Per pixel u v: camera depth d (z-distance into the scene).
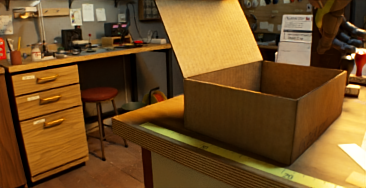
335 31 0.400
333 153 0.275
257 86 0.476
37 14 1.929
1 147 1.388
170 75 2.351
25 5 1.888
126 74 2.724
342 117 0.377
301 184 0.226
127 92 2.769
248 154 0.285
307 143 0.283
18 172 1.477
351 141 0.300
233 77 0.417
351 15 0.505
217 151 0.294
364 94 0.490
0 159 1.390
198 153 0.295
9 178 1.439
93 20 2.339
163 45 2.193
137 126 0.370
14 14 1.825
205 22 0.403
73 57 1.633
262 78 0.480
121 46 2.078
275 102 0.256
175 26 0.359
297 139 0.256
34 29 1.973
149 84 2.978
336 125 0.349
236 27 0.452
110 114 2.559
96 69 2.456
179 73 3.313
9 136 1.415
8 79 1.446
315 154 0.276
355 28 0.443
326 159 0.264
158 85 3.082
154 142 0.345
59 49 1.875
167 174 0.360
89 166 1.892
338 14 0.374
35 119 1.521
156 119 0.396
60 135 1.658
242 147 0.295
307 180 0.230
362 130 0.328
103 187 1.642
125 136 0.389
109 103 2.623
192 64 0.356
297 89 0.435
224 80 0.401
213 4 0.432
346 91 0.477
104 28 2.275
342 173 0.236
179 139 0.327
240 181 0.263
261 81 0.482
